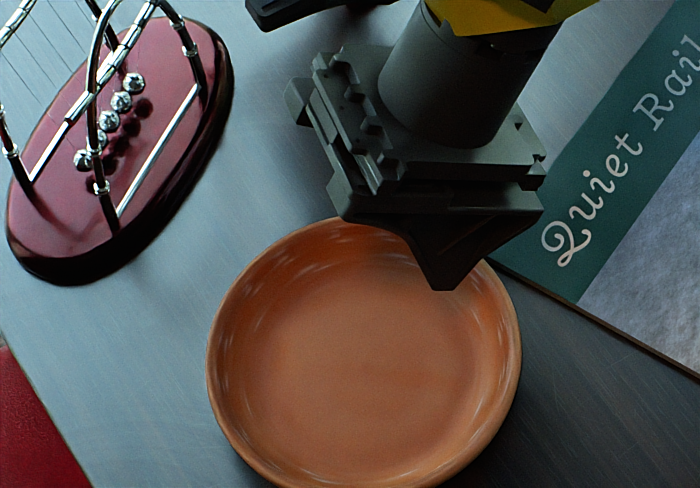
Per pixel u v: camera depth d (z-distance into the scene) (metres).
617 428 0.932
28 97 1.004
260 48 1.019
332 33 1.024
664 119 1.000
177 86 0.993
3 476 1.186
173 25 0.927
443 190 0.782
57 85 1.008
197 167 0.981
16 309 0.950
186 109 0.985
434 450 0.916
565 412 0.934
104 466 0.915
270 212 0.977
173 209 0.976
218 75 0.997
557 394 0.938
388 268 0.955
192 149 0.978
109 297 0.954
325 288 0.950
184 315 0.951
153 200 0.963
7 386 1.214
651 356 0.948
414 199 0.769
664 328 0.949
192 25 1.010
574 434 0.930
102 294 0.955
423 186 0.775
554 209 0.975
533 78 1.015
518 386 0.939
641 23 1.032
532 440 0.928
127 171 0.970
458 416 0.924
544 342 0.950
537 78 1.015
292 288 0.948
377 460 0.913
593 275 0.960
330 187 0.766
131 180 0.968
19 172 0.946
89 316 0.949
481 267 0.935
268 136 0.996
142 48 1.003
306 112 0.786
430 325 0.942
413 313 0.944
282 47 1.020
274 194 0.981
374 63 0.787
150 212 0.962
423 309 0.946
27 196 0.963
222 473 0.916
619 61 1.021
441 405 0.925
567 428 0.931
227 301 0.923
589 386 0.940
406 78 0.758
